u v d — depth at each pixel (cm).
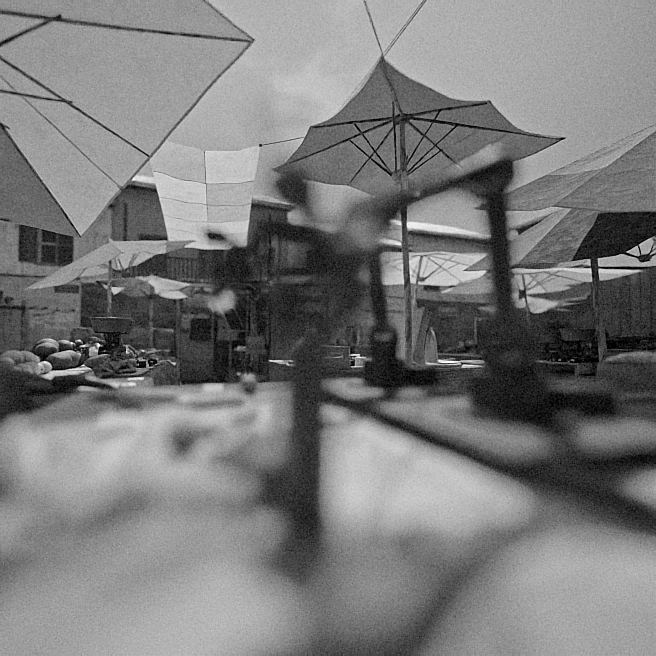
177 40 192.0
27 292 783.3
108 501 26.1
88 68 196.3
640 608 24.0
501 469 47.5
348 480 43.9
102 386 155.1
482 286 716.6
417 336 299.3
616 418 63.8
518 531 32.8
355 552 29.2
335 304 31.5
